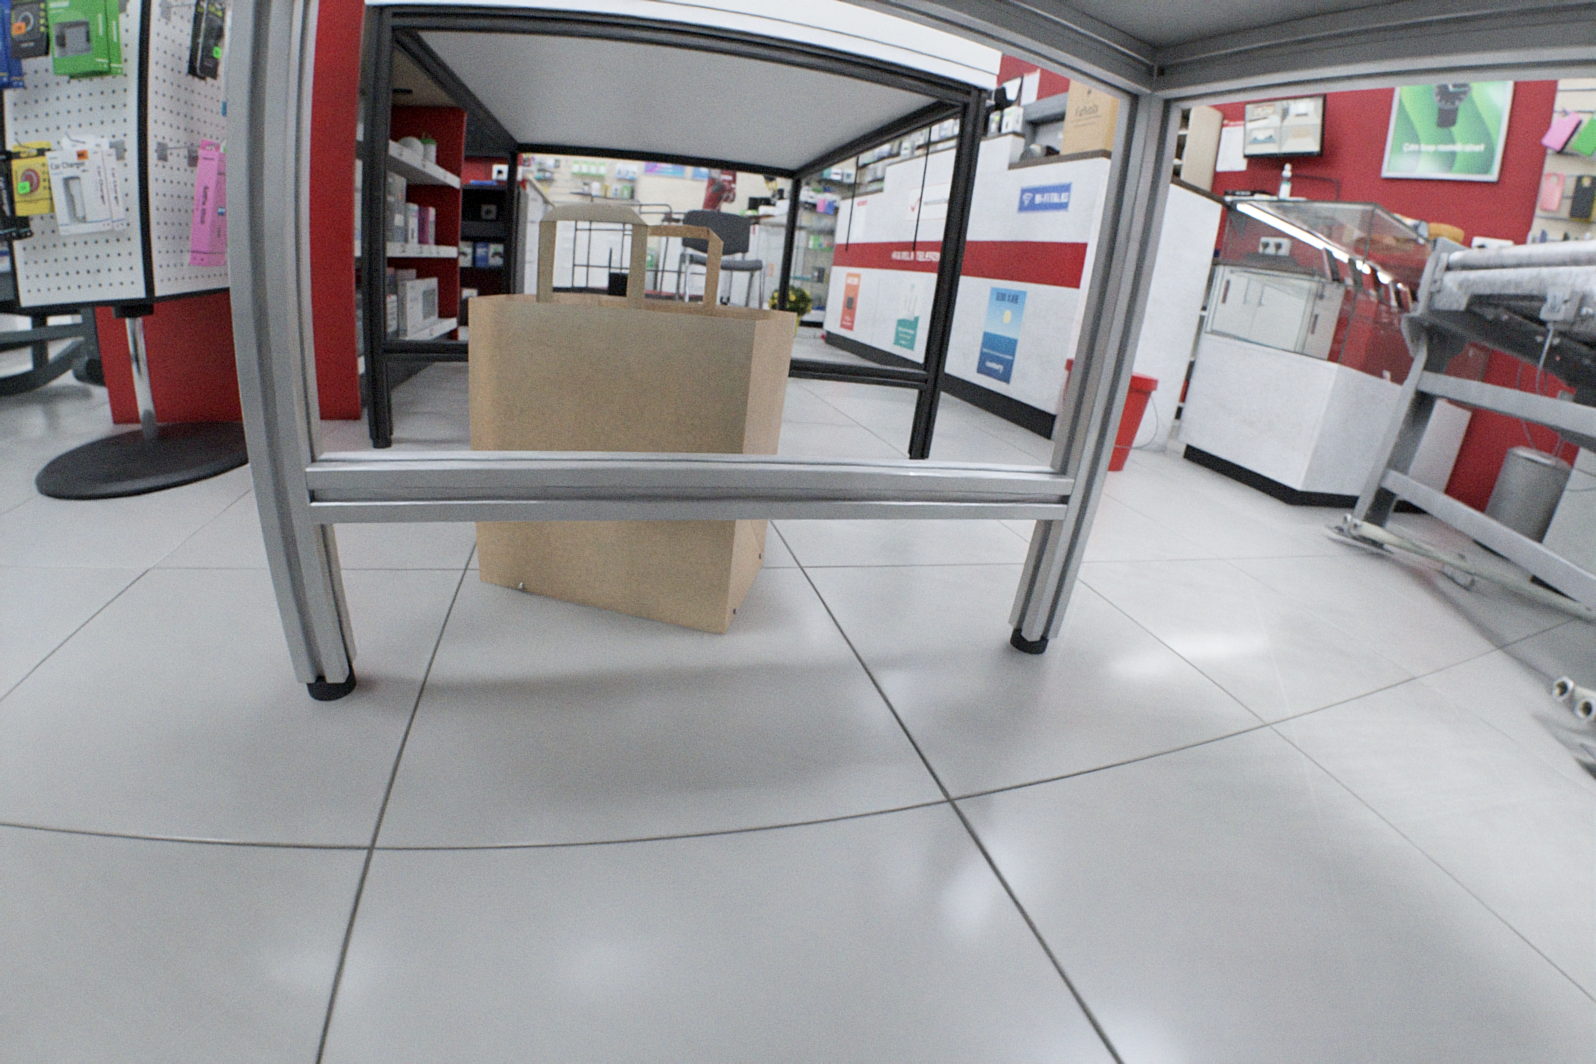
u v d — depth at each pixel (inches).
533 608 28.43
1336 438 65.41
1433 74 11.48
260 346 15.65
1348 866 17.43
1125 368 24.74
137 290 30.34
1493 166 65.45
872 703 25.11
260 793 15.84
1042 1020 13.10
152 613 22.46
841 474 22.82
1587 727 25.76
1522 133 60.04
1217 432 78.56
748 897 16.10
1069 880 17.32
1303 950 14.48
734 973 13.90
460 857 15.66
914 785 20.96
